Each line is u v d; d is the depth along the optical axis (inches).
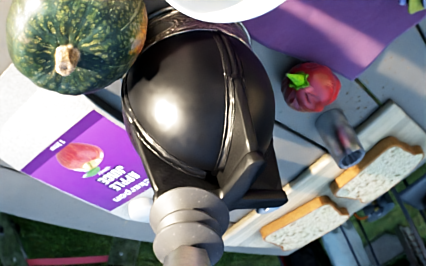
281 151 13.80
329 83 9.76
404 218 133.55
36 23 5.42
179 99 6.57
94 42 5.94
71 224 13.92
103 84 6.78
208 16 5.59
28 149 9.61
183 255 3.55
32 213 12.64
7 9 6.67
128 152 10.78
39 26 5.47
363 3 9.23
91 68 6.30
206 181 6.82
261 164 5.93
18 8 5.42
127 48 6.38
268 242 19.94
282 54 10.03
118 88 9.39
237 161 6.32
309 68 9.73
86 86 6.59
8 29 5.64
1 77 7.76
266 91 7.33
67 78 6.35
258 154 5.92
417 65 12.08
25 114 8.80
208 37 7.25
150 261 90.23
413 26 10.30
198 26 7.53
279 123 12.74
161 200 4.25
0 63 7.61
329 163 14.74
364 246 138.86
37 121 9.04
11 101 8.39
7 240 42.44
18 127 9.03
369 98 12.80
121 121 9.85
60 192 12.10
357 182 15.89
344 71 11.18
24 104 8.59
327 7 9.08
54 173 10.58
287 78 10.02
